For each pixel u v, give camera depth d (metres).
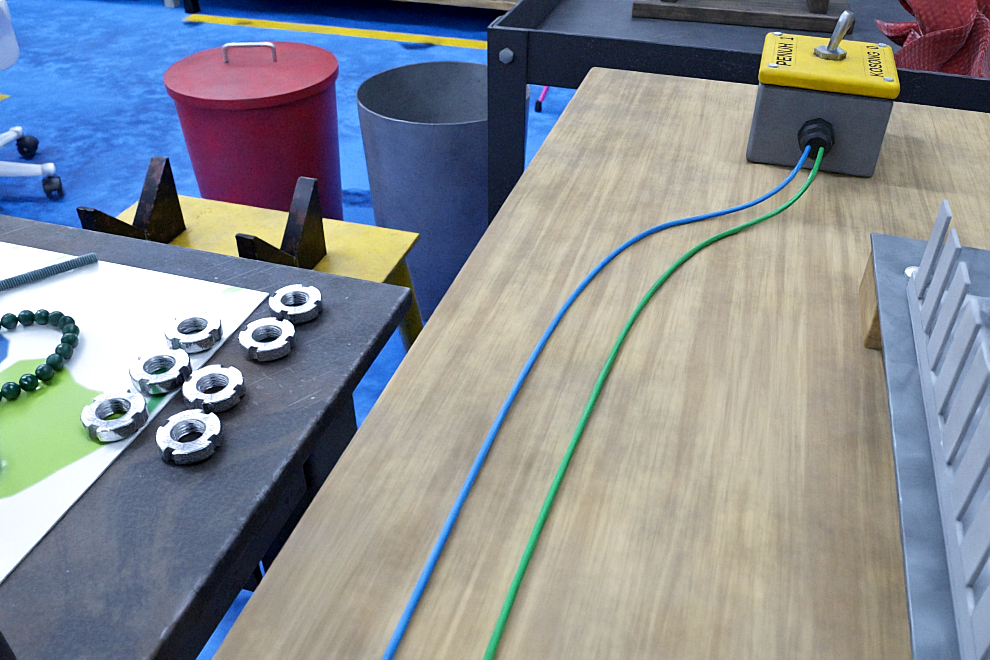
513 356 0.299
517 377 0.289
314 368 0.387
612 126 0.466
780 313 0.320
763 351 0.301
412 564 0.225
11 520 0.311
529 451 0.260
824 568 0.224
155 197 0.981
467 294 0.330
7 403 0.365
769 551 0.229
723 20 0.794
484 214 1.615
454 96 1.783
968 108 0.579
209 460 0.339
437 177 1.539
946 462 0.214
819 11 0.777
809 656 0.203
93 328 0.410
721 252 0.357
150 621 0.278
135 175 2.337
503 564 0.225
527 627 0.210
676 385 0.286
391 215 1.637
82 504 0.319
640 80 0.526
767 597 0.217
